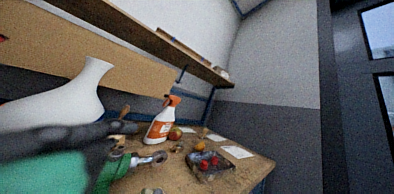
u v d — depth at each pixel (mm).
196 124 887
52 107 177
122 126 109
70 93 206
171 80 484
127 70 367
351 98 475
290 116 526
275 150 506
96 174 79
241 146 541
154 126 338
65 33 273
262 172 313
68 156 56
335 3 675
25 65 235
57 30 265
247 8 1285
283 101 582
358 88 473
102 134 90
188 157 277
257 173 300
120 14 331
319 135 424
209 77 766
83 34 297
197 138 505
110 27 416
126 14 331
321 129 429
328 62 516
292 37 731
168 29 709
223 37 1164
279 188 437
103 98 486
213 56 1043
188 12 826
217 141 529
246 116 707
